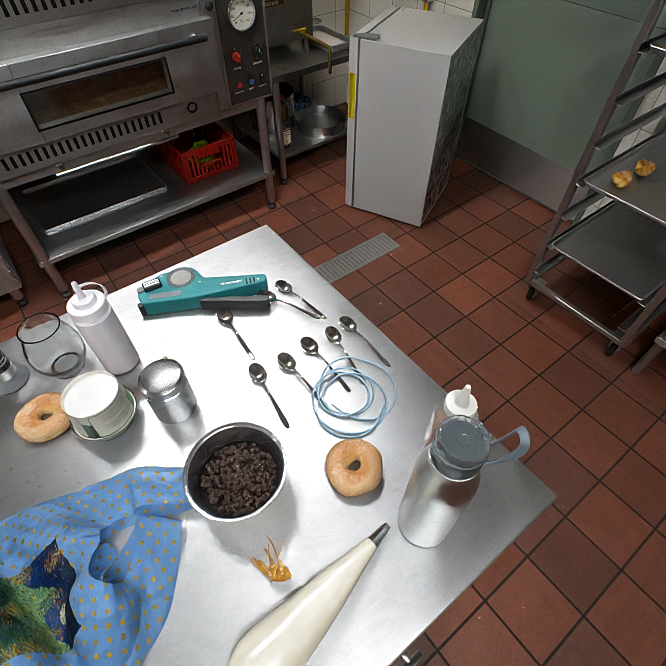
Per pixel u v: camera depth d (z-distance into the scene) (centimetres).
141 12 159.4
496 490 65.6
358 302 211.6
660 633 129.6
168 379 66.9
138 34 159.2
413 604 56.6
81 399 66.9
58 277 204.9
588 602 134.5
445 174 255.6
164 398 66.4
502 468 67.7
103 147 179.4
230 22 178.2
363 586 57.8
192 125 199.5
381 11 275.2
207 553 60.3
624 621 131.5
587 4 194.8
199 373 78.6
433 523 52.5
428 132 205.8
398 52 188.0
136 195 223.8
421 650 127.2
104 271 225.1
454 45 186.5
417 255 232.4
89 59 154.9
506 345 195.5
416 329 201.2
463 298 213.2
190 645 53.9
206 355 81.0
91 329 68.6
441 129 209.0
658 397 179.0
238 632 54.7
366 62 197.0
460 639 128.8
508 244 237.8
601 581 138.0
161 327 85.2
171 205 222.3
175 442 70.4
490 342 196.5
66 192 225.5
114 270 225.5
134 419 73.0
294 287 91.8
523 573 139.5
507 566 140.7
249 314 87.2
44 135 160.7
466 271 224.8
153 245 237.6
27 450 69.6
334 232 244.2
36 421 70.1
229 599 56.9
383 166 229.0
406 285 218.7
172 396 66.9
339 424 72.4
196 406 74.5
